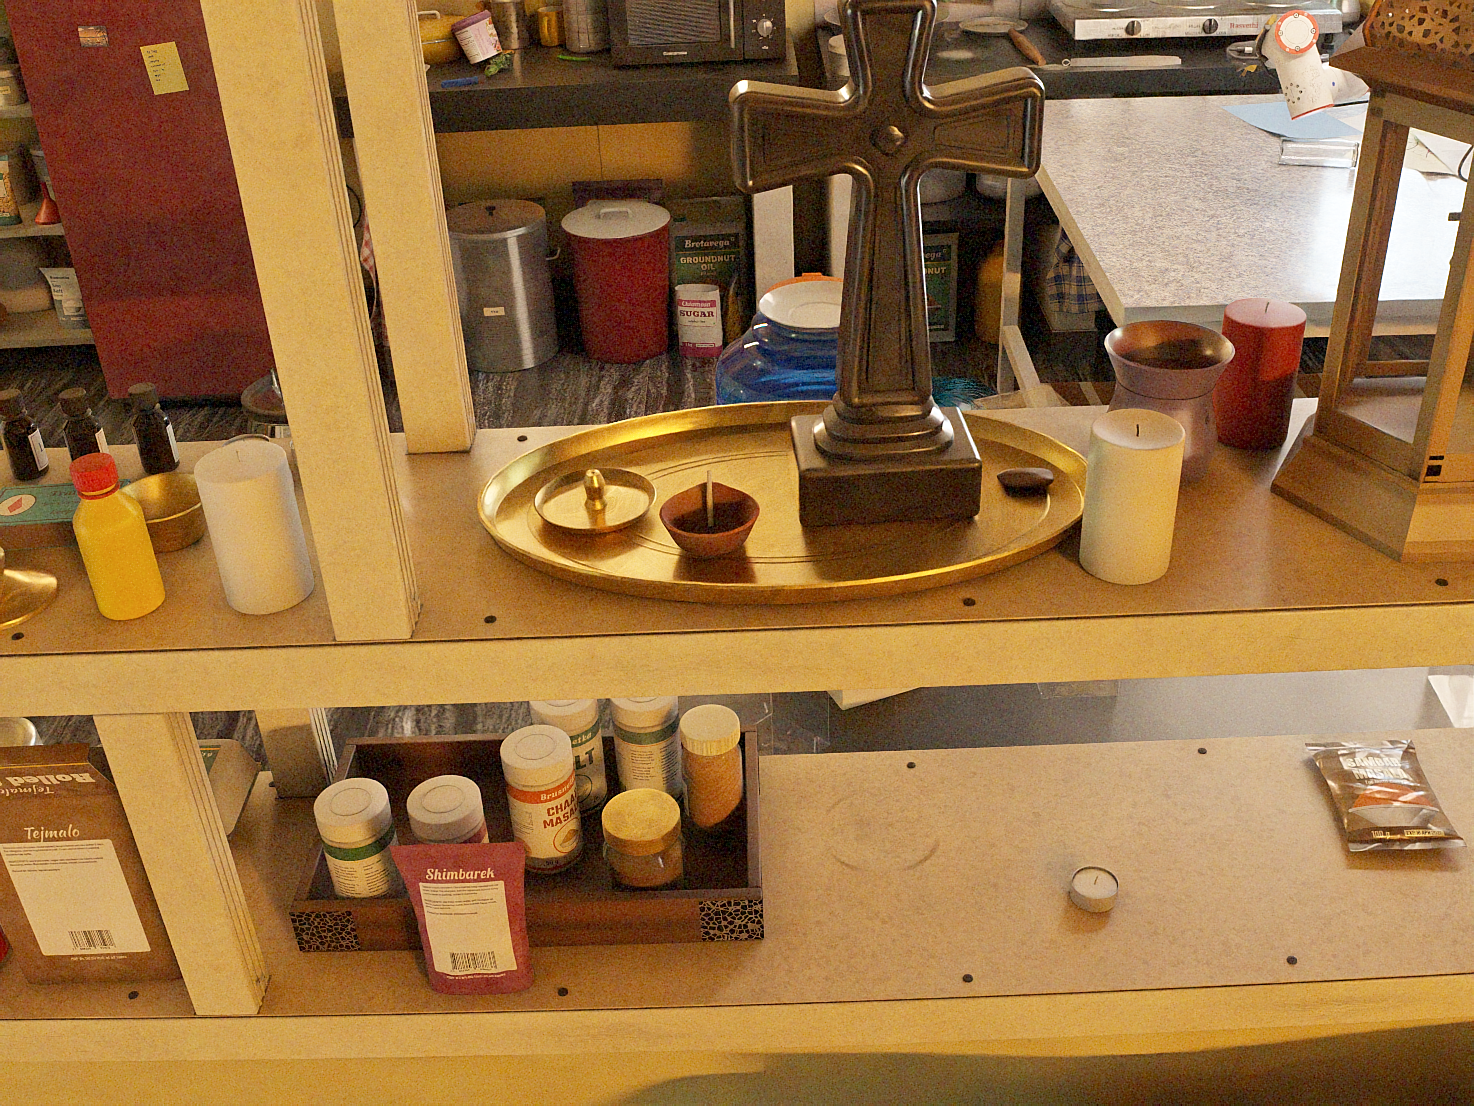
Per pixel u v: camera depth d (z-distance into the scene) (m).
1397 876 1.225
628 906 1.178
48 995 1.174
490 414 4.017
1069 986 1.143
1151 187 2.997
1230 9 3.821
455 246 4.075
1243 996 1.144
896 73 0.914
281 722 1.326
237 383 4.070
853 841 1.294
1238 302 1.121
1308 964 1.149
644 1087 1.256
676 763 1.309
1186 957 1.162
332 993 1.168
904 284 0.987
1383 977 1.136
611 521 1.065
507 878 1.108
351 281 0.843
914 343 1.006
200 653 0.967
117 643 0.972
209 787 1.073
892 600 0.977
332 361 0.858
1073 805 1.320
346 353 0.855
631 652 0.967
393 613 0.951
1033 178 3.987
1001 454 1.134
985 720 1.508
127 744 1.007
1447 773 1.331
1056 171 3.107
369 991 1.168
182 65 3.614
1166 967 1.155
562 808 1.232
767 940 1.199
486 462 1.167
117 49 3.591
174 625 0.987
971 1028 1.160
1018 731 1.491
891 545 1.028
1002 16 4.211
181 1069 1.245
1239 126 3.344
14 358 4.507
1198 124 3.367
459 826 1.157
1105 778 1.349
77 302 4.317
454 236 4.058
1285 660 0.973
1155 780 1.343
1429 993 1.145
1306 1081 1.260
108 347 4.011
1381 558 0.995
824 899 1.235
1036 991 1.141
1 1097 1.268
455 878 1.106
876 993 1.147
